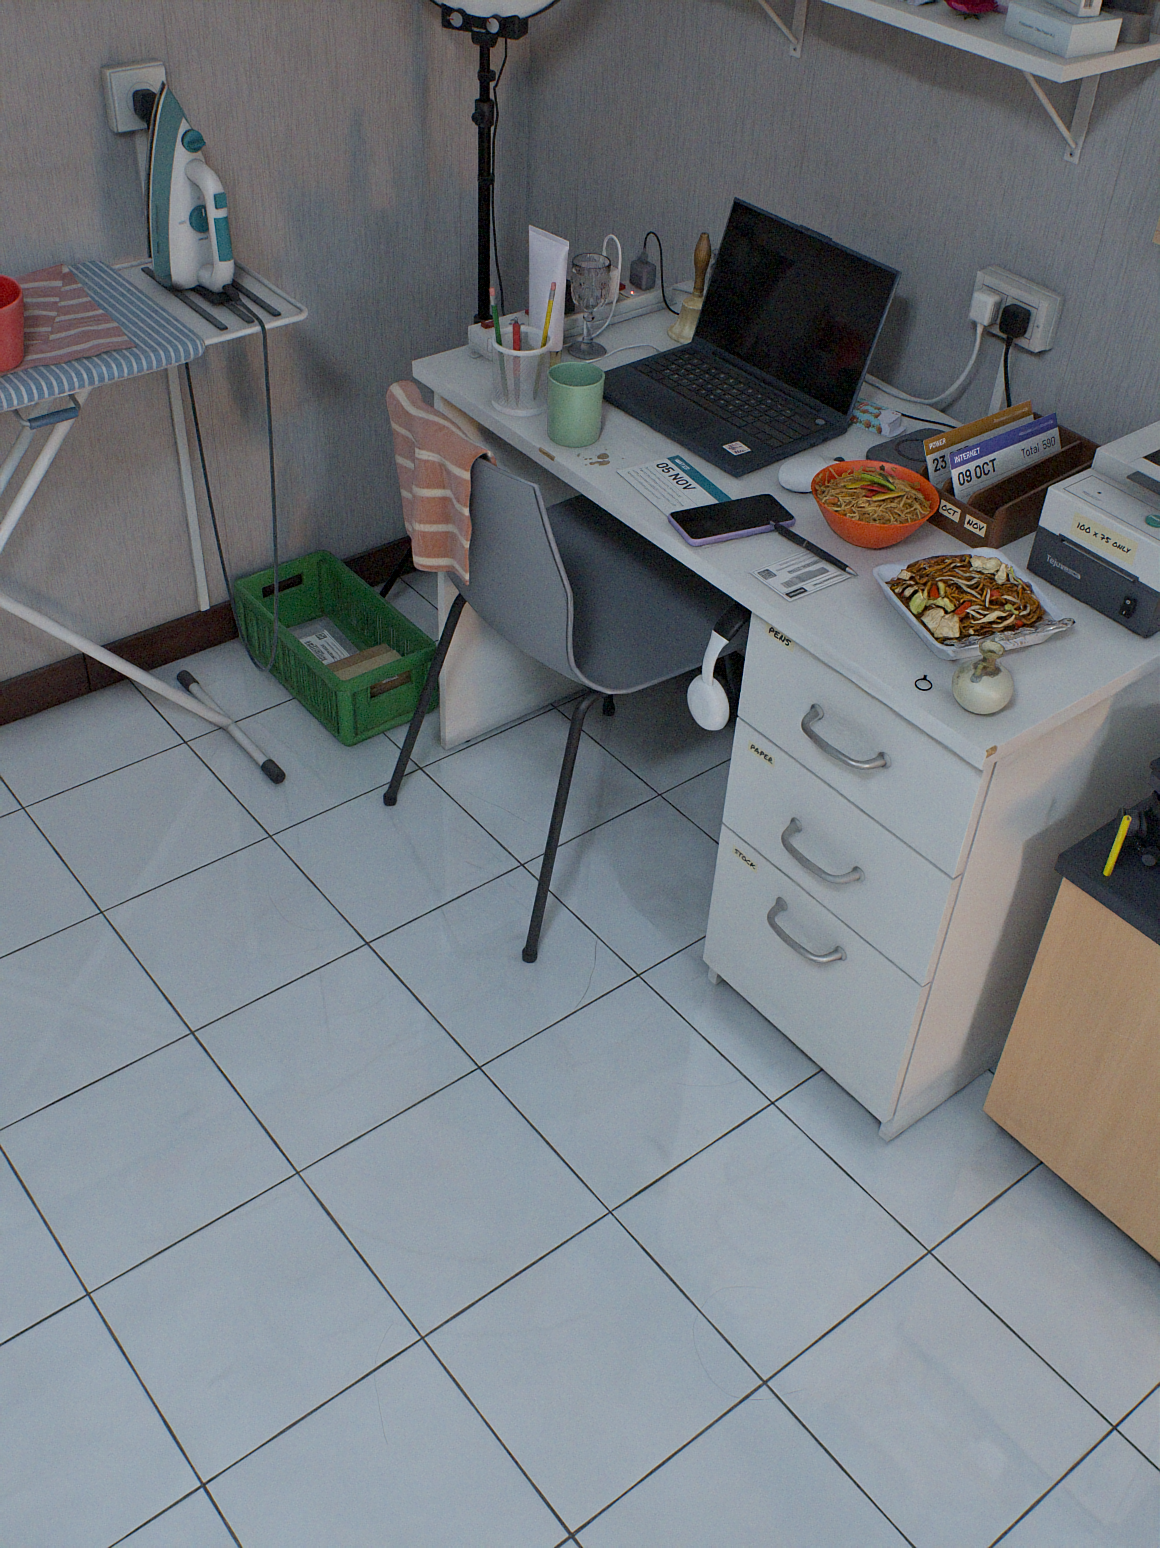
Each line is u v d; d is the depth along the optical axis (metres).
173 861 2.516
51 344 2.091
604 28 2.533
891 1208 2.082
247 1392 1.842
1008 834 1.833
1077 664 1.773
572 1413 1.843
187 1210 2.026
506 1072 2.224
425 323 2.882
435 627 3.047
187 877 2.490
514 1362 1.888
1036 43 1.728
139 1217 2.015
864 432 2.174
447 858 2.553
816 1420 1.851
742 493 2.029
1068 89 1.917
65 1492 1.742
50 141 2.268
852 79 2.174
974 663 1.675
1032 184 2.009
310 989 2.324
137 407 2.595
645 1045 2.274
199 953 2.368
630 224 2.669
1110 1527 1.770
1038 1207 2.094
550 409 2.079
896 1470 1.809
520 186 2.850
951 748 1.681
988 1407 1.874
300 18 2.408
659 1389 1.871
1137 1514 1.783
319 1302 1.936
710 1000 2.347
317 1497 1.752
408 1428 1.819
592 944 2.422
